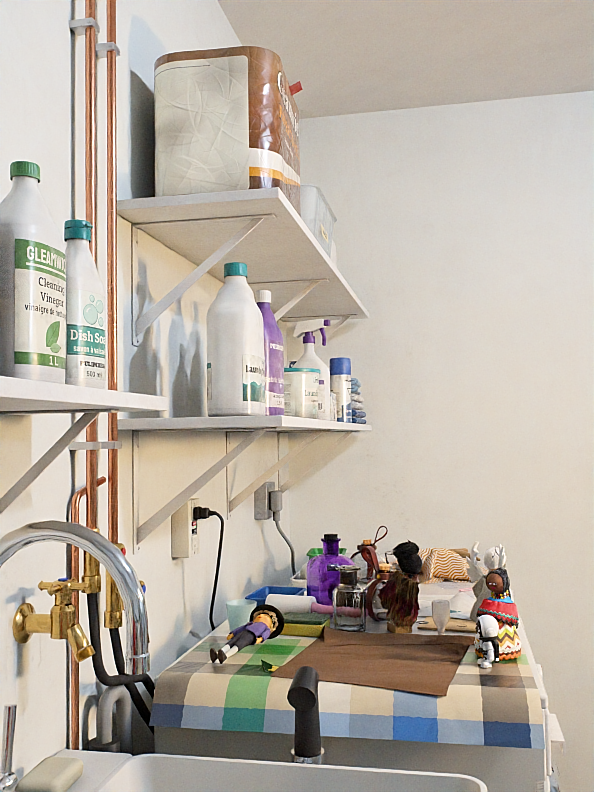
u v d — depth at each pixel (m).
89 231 0.999
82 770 1.038
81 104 1.277
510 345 2.647
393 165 2.756
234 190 1.409
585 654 2.553
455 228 2.703
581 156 2.632
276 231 1.532
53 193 1.179
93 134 1.233
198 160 1.423
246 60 1.420
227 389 1.356
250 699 1.241
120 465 1.388
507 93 2.647
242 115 1.414
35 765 1.087
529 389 2.628
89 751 1.132
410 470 2.693
